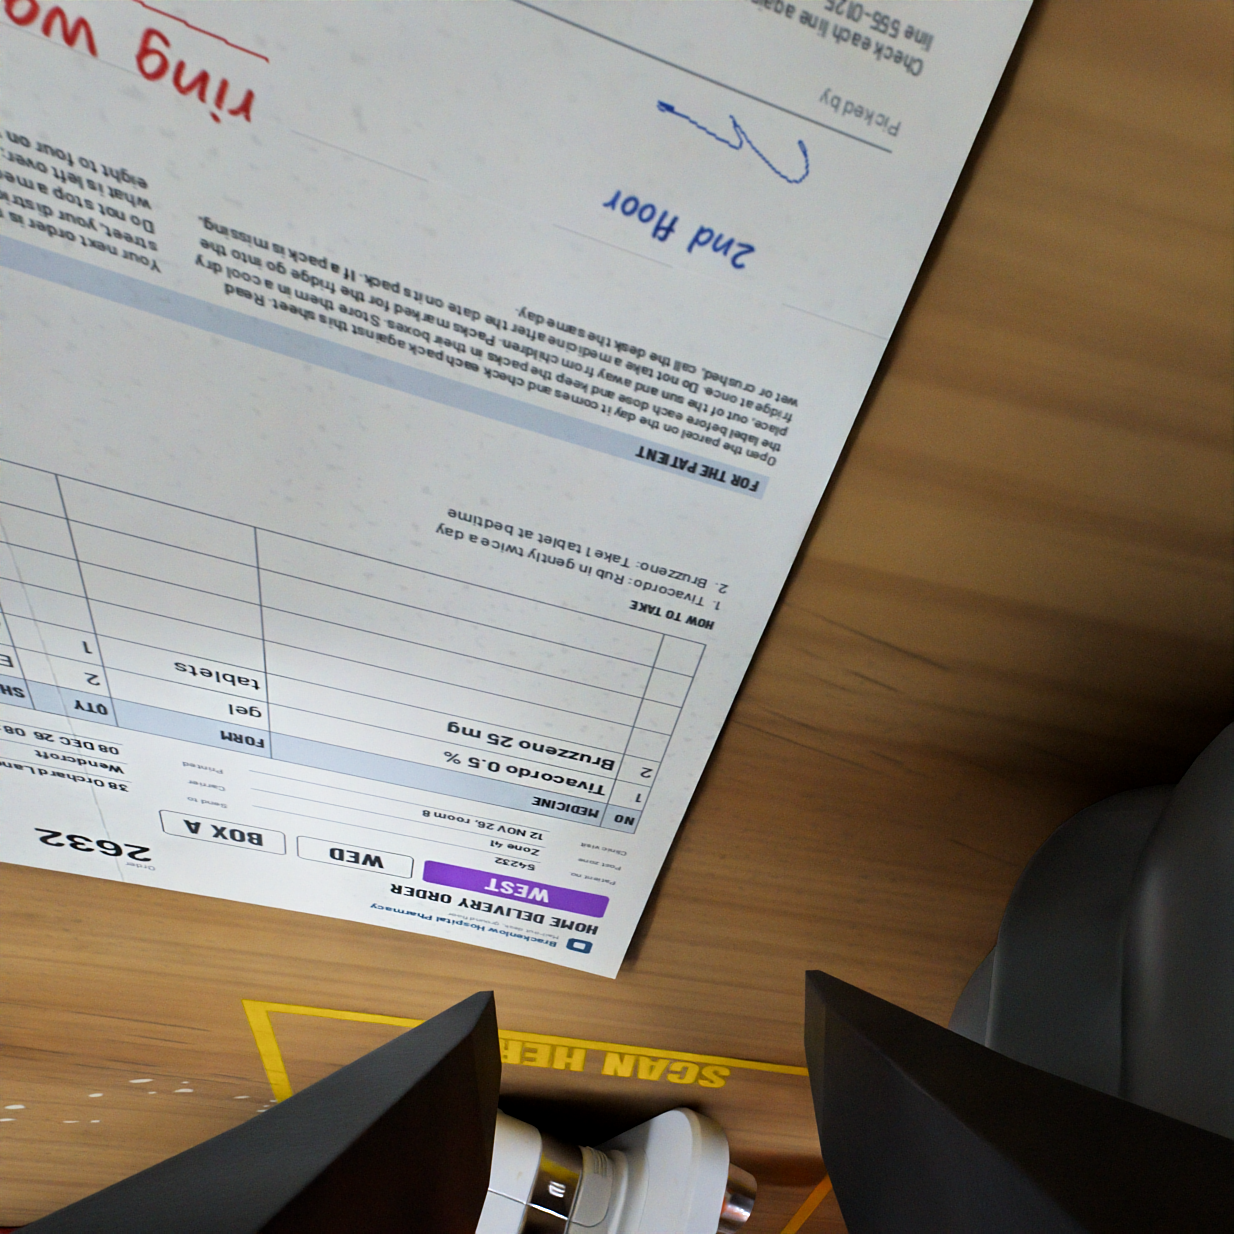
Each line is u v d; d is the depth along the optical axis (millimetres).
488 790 215
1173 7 112
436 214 128
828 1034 119
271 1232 75
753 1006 289
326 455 155
